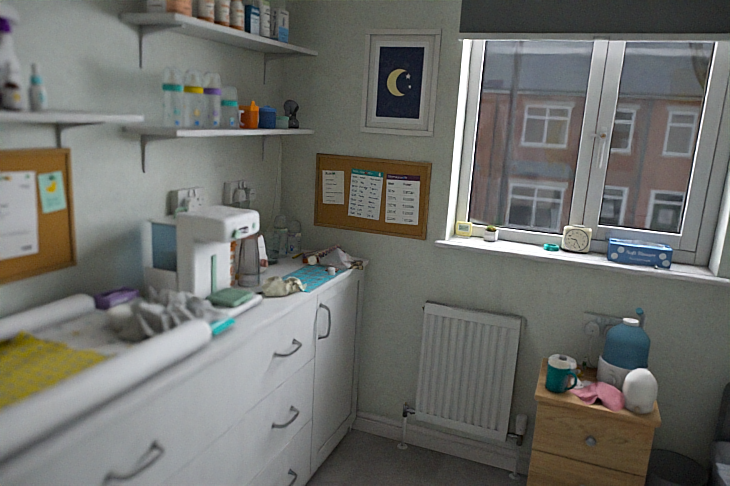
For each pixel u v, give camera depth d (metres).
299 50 2.249
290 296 1.964
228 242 1.748
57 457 1.000
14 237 1.419
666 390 2.197
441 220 2.403
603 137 2.221
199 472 1.440
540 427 2.030
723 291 2.062
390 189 2.446
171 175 1.948
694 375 2.150
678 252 2.232
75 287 1.633
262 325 1.717
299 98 2.541
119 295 1.620
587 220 2.335
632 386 1.904
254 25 1.993
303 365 2.061
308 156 2.577
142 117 1.515
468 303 2.426
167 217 1.787
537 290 2.308
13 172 1.393
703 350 2.122
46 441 1.010
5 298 1.434
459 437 2.549
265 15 2.057
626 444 1.929
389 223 2.478
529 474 2.078
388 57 2.348
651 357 2.195
